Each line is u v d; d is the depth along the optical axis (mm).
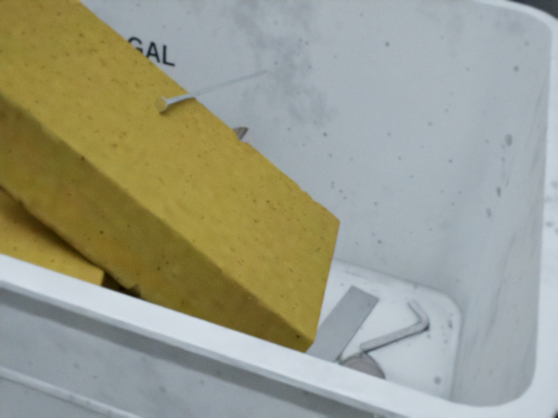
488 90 557
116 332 284
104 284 413
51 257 413
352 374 258
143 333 269
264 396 275
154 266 401
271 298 402
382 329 603
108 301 274
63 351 300
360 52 575
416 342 596
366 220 632
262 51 599
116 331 284
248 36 598
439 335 604
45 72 405
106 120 411
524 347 303
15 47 402
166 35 619
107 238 399
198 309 407
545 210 344
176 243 392
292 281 424
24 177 394
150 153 417
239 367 261
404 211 618
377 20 561
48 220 402
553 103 424
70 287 278
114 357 292
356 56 577
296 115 612
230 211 429
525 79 537
